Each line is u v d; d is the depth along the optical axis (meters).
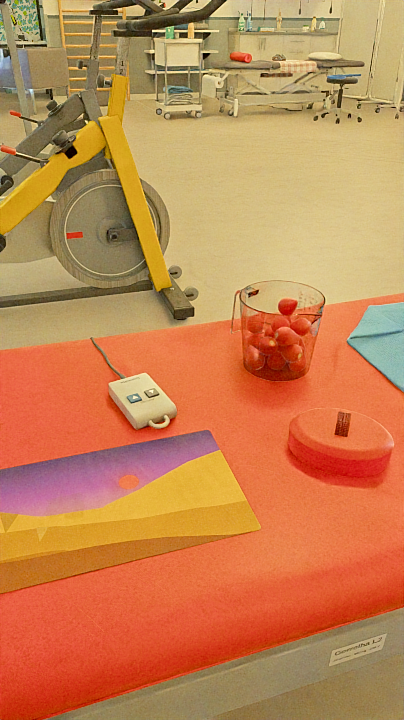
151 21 1.629
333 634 0.774
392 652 0.846
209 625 0.518
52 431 0.746
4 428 0.751
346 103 8.174
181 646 0.508
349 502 0.638
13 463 0.691
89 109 2.708
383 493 0.650
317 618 0.544
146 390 0.787
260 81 8.421
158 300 2.277
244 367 0.888
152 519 0.613
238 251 2.778
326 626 0.554
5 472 0.676
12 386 0.838
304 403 0.804
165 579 0.548
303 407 0.796
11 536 0.591
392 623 0.800
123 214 2.105
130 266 2.218
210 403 0.803
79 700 0.488
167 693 0.712
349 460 0.657
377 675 0.965
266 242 2.896
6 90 9.100
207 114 7.082
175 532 0.597
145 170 4.323
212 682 0.732
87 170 1.963
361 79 7.662
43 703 0.476
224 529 0.601
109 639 0.500
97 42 2.606
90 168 1.963
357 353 0.928
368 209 3.429
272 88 8.526
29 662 0.480
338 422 0.676
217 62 6.750
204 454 0.706
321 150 5.057
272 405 0.799
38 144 2.731
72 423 0.761
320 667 0.801
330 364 0.897
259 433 0.744
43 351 0.930
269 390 0.832
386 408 0.794
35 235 2.122
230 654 0.525
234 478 0.669
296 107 7.740
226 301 2.272
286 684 0.796
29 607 0.521
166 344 0.952
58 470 0.679
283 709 0.916
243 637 0.524
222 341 0.962
